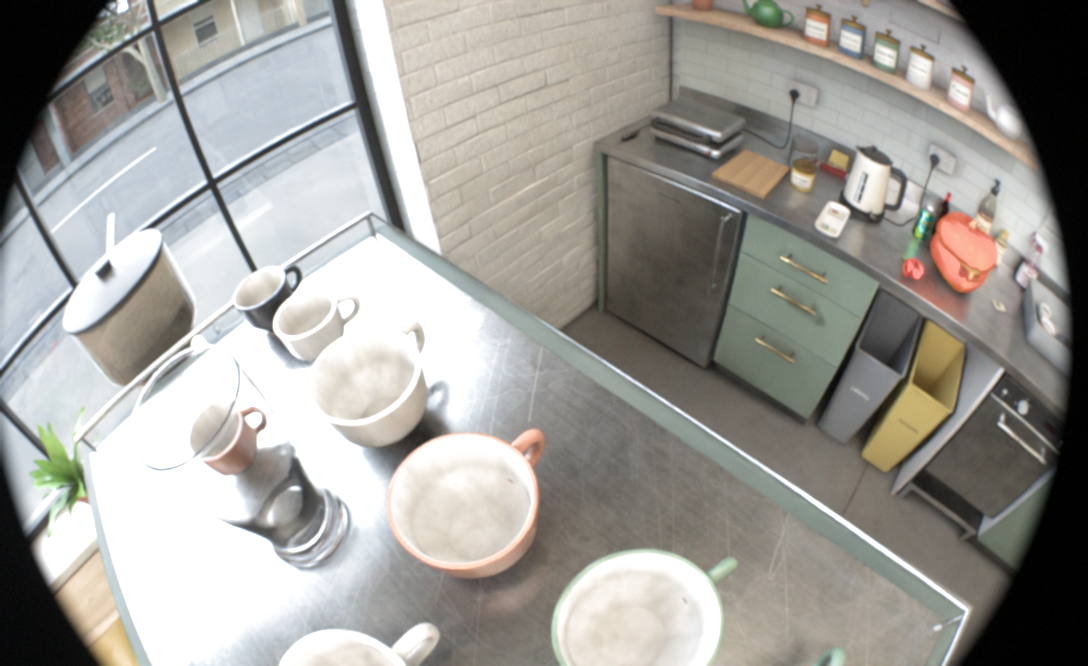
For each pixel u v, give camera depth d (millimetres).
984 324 950
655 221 1746
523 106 1439
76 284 832
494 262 1735
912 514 1444
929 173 1204
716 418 1907
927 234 1176
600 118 1730
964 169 1099
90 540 893
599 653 242
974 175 1073
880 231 1249
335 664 228
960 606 181
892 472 1593
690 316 1910
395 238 544
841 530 275
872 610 226
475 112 1325
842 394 1593
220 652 242
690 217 1609
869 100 1276
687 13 1370
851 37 1024
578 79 1535
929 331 1476
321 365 344
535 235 1823
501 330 430
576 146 1718
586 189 1896
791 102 1547
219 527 315
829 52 1092
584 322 2328
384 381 383
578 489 325
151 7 630
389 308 463
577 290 2232
